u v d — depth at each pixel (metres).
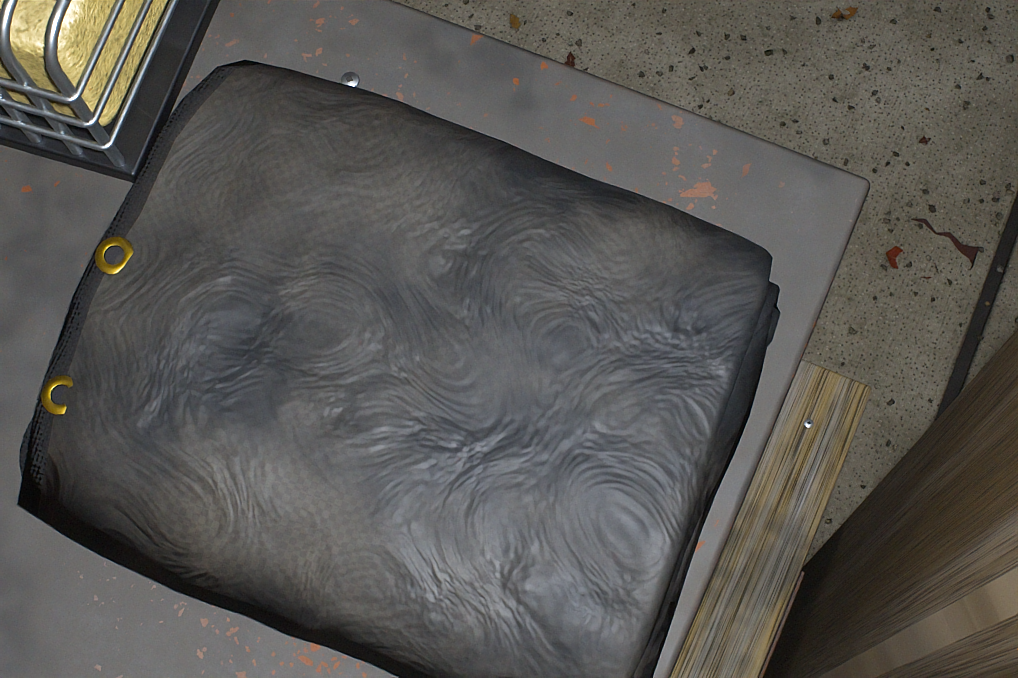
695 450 0.627
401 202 0.659
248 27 0.745
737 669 0.923
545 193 0.661
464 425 0.629
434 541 0.616
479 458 0.625
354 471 0.625
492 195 0.660
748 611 0.933
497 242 0.653
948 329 1.283
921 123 1.342
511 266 0.649
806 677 0.799
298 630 0.630
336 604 0.623
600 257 0.650
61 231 0.716
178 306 0.652
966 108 1.342
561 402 0.631
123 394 0.641
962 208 1.315
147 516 0.636
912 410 1.263
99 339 0.653
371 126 0.674
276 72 0.705
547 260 0.649
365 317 0.645
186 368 0.642
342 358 0.639
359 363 0.638
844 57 1.365
